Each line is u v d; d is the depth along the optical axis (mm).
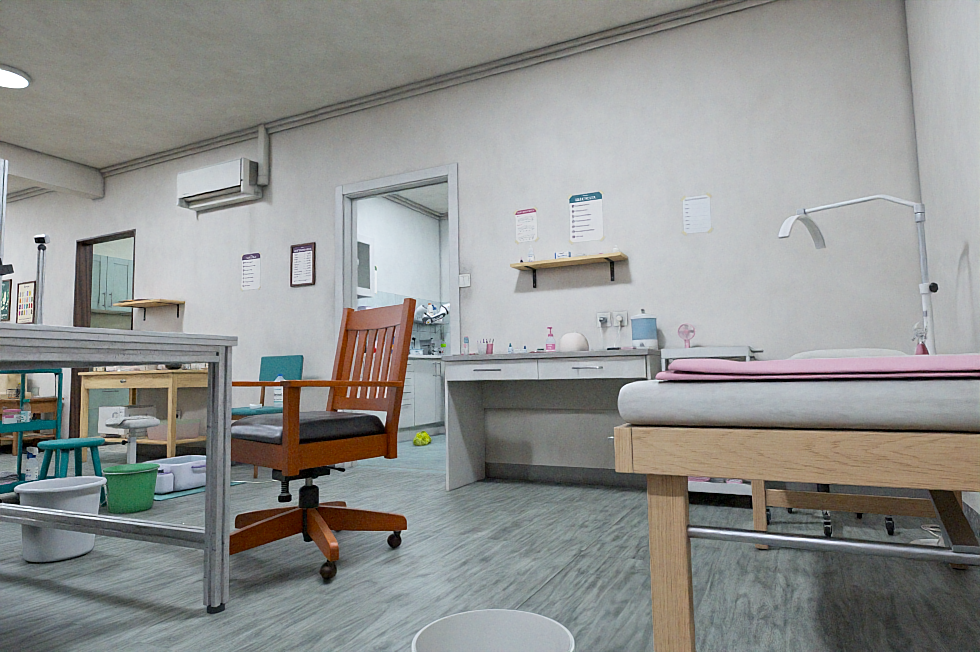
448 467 3549
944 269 2627
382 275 6797
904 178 3035
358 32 3706
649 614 1690
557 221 3850
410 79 4309
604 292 3682
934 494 717
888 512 2104
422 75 4254
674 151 3552
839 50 3203
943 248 2622
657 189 3581
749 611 1697
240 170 4885
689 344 3332
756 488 2287
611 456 3595
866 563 2088
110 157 5694
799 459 659
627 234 3643
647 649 1479
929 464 608
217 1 3373
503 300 3982
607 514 2877
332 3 3412
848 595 1800
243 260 5085
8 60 3945
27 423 3473
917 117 2959
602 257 3545
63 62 3984
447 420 3573
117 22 3551
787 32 3322
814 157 3221
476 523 2755
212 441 1813
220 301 5177
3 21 3519
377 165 4523
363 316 2701
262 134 5002
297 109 4754
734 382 709
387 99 4498
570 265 3791
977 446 592
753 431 681
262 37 3739
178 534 1835
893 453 622
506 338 3954
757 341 3284
